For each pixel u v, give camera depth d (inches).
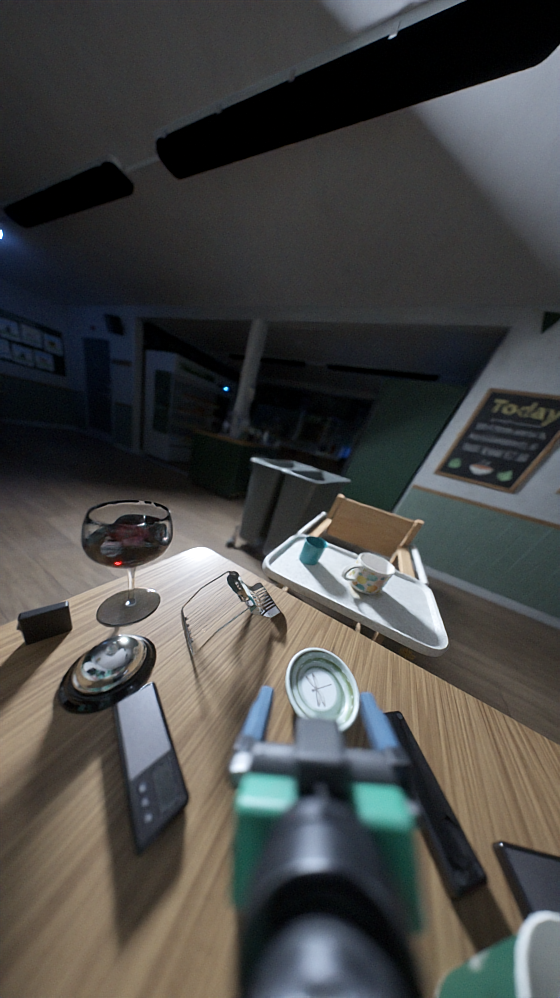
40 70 33.53
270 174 39.56
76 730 7.62
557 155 29.21
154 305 104.84
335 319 72.20
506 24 20.61
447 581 76.69
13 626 10.21
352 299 66.59
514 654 50.82
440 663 43.41
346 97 27.13
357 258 52.16
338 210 42.70
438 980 5.23
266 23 24.98
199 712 8.87
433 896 6.25
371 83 25.67
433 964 5.39
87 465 102.85
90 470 97.66
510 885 6.59
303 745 4.19
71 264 86.82
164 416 146.41
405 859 3.28
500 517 65.52
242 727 8.75
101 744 7.46
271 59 27.29
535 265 43.71
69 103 36.64
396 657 13.65
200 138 35.02
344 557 24.95
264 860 2.97
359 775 4.19
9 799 6.11
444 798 7.80
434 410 70.81
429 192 36.45
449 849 6.77
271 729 8.90
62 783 6.56
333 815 3.33
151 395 130.77
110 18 27.28
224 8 24.71
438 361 90.52
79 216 60.85
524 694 41.25
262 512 56.67
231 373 179.83
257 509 57.26
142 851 5.59
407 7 22.18
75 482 82.23
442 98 27.03
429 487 72.12
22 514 56.56
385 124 30.27
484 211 37.13
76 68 32.35
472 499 67.66
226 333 116.77
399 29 23.04
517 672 45.92
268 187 41.75
